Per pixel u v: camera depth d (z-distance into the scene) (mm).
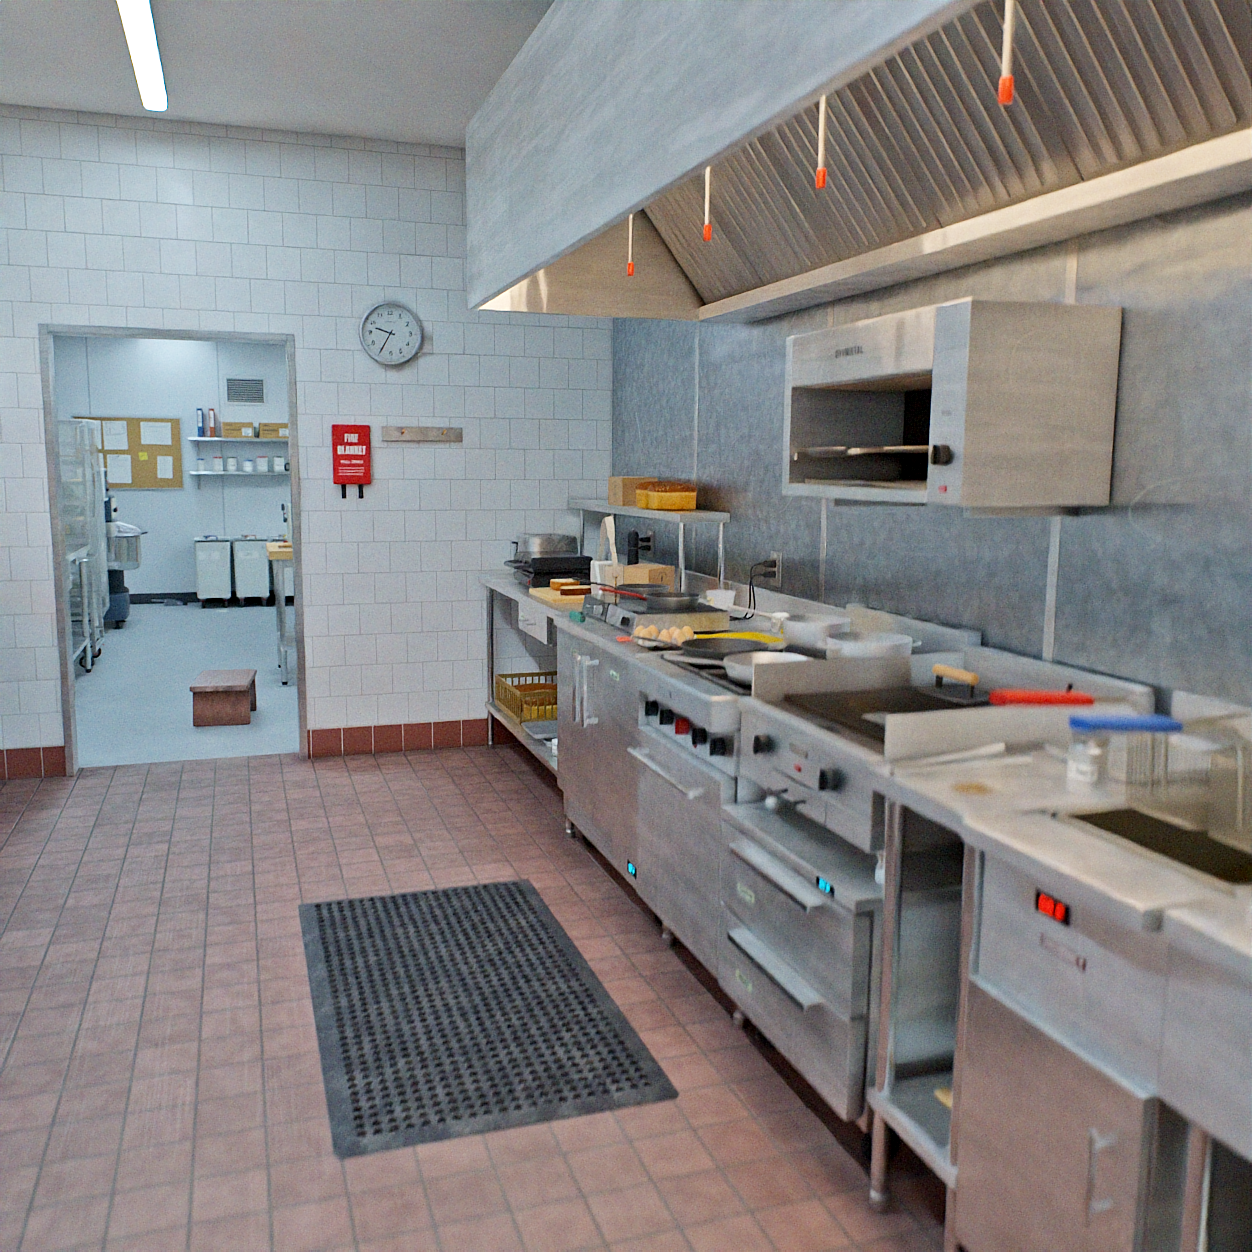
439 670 5878
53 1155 2454
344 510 5615
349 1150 2469
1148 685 2515
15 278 5027
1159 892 1552
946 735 2292
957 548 3162
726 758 2921
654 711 3379
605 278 4177
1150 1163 1571
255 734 6220
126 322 5191
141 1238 2195
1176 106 2091
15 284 5030
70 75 4552
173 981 3275
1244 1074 1404
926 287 3255
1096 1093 1636
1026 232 2626
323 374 5496
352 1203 2303
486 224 3713
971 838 1849
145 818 4754
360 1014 3065
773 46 1753
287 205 5341
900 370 2673
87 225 5088
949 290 3152
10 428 5101
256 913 3770
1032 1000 1796
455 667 5903
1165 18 1989
